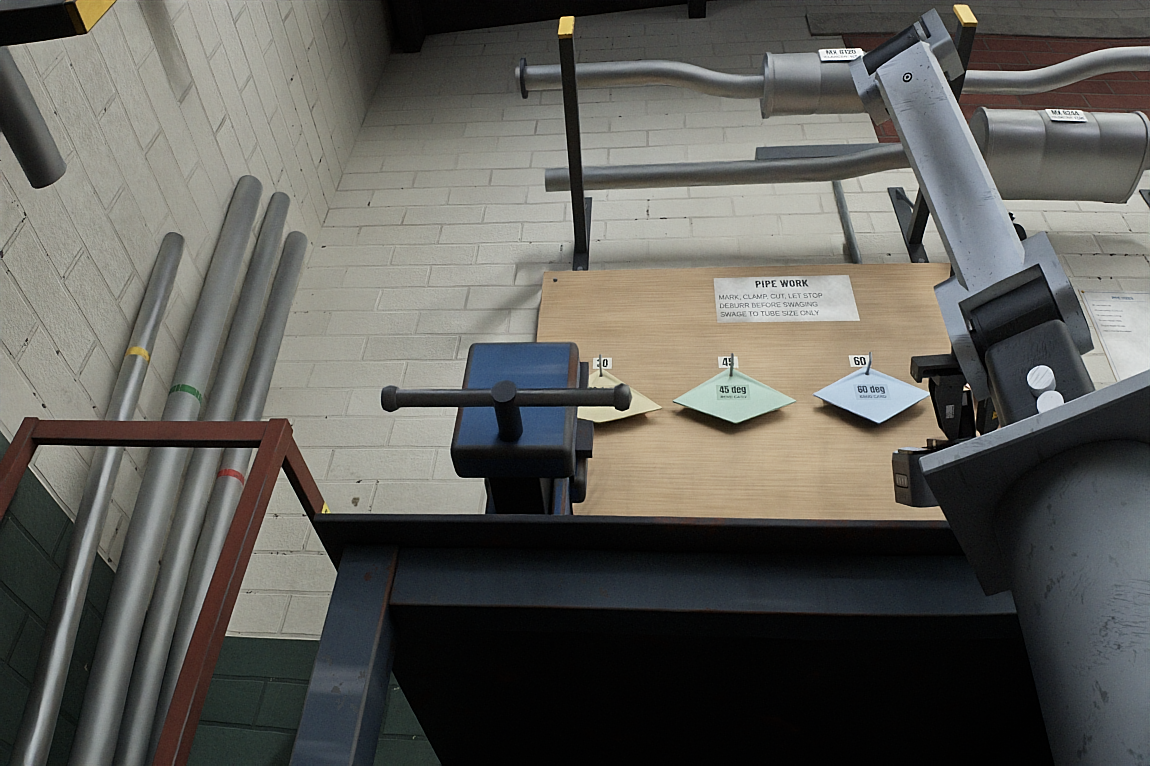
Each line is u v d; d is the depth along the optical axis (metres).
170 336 1.427
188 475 1.319
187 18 1.464
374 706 0.613
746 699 0.851
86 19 0.667
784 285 1.719
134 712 1.062
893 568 0.628
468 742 1.000
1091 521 0.416
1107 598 0.390
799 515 1.361
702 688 0.839
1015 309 0.550
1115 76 2.276
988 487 0.475
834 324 1.635
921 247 1.850
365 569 0.662
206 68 1.540
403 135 2.359
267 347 1.657
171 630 1.163
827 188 2.028
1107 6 2.567
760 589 0.627
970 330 0.586
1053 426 0.435
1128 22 2.464
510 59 2.595
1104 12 2.541
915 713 0.855
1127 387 0.416
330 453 1.621
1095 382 1.565
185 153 1.472
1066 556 0.418
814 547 0.637
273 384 1.757
